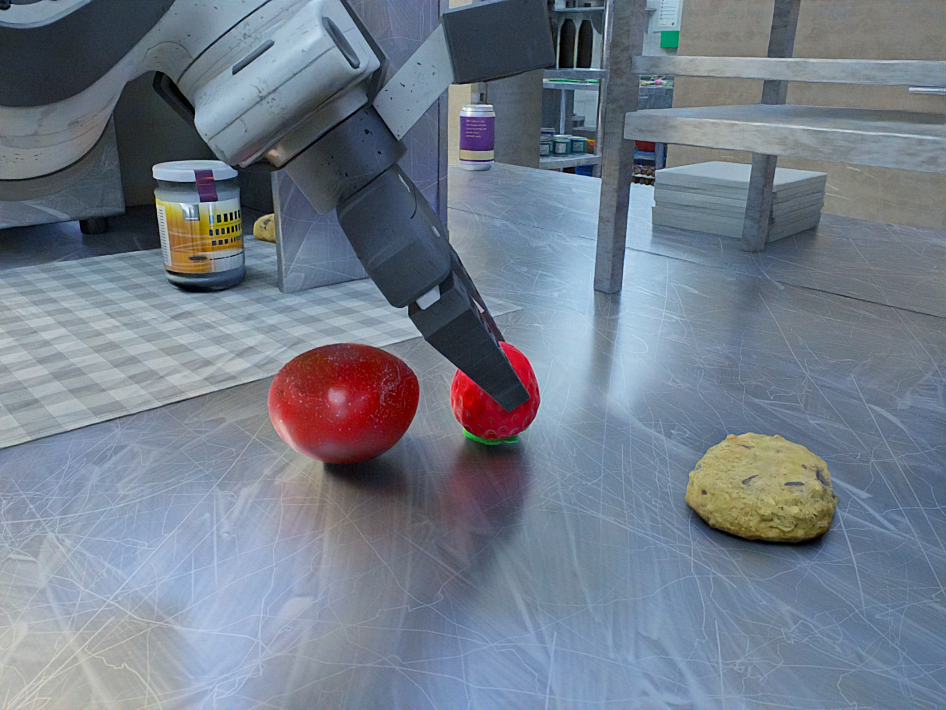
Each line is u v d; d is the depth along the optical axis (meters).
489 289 0.736
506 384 0.402
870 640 0.299
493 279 0.769
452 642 0.293
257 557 0.340
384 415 0.392
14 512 0.369
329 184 0.374
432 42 0.369
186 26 0.332
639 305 0.698
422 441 0.445
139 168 1.081
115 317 0.635
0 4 0.273
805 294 0.741
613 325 0.644
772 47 0.828
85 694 0.266
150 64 0.354
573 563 0.340
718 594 0.322
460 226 1.003
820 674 0.281
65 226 0.957
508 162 3.264
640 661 0.286
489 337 0.376
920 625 0.307
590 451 0.437
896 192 1.885
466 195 1.225
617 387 0.523
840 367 0.565
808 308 0.699
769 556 0.348
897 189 1.882
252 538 0.353
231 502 0.381
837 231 1.021
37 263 0.791
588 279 0.776
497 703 0.266
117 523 0.362
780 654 0.291
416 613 0.308
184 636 0.293
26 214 0.850
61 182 0.402
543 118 6.239
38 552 0.340
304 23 0.318
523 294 0.723
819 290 0.758
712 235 0.982
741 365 0.565
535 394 0.431
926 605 0.319
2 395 0.489
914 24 1.784
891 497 0.397
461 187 1.298
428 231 0.354
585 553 0.347
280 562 0.337
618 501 0.389
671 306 0.697
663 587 0.326
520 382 0.405
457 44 0.352
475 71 0.356
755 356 0.583
